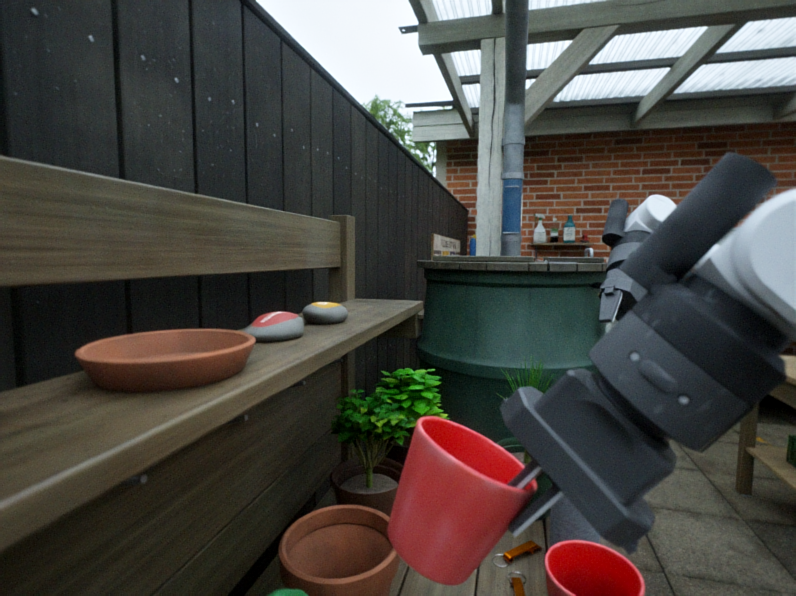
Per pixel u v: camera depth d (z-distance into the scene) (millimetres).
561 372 1065
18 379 426
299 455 765
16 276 322
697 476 2552
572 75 1676
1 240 312
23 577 333
